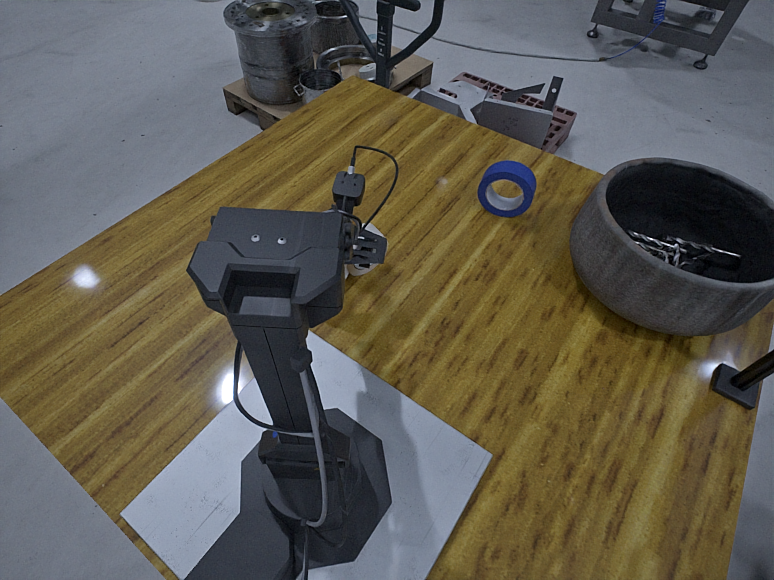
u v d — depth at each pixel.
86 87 2.972
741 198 0.809
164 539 0.570
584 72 3.296
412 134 1.175
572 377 0.746
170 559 0.557
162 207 0.975
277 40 2.344
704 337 0.803
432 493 0.613
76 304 0.810
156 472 0.635
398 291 0.849
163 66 3.177
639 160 0.835
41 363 0.735
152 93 2.948
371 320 0.806
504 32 3.690
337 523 0.553
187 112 2.820
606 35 3.709
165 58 3.252
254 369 0.331
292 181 1.042
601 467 0.656
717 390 0.731
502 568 0.574
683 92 3.152
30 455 1.502
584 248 0.793
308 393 0.310
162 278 0.853
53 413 0.684
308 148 1.124
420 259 0.901
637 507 0.624
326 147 1.129
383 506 0.593
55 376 0.722
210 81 3.066
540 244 0.937
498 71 3.269
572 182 1.069
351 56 2.944
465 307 0.830
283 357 0.314
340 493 0.331
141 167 2.467
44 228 2.158
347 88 1.313
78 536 1.359
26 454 1.504
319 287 0.265
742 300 0.666
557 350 0.778
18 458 1.495
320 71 2.515
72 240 2.114
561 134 2.544
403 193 1.027
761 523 1.434
